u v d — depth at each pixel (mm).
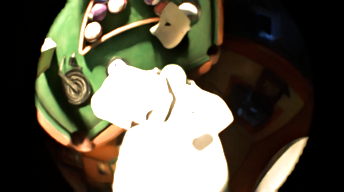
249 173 761
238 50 994
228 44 1076
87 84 179
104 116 64
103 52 184
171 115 92
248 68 1101
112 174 1099
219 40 480
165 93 109
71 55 102
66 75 106
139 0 151
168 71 160
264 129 1169
